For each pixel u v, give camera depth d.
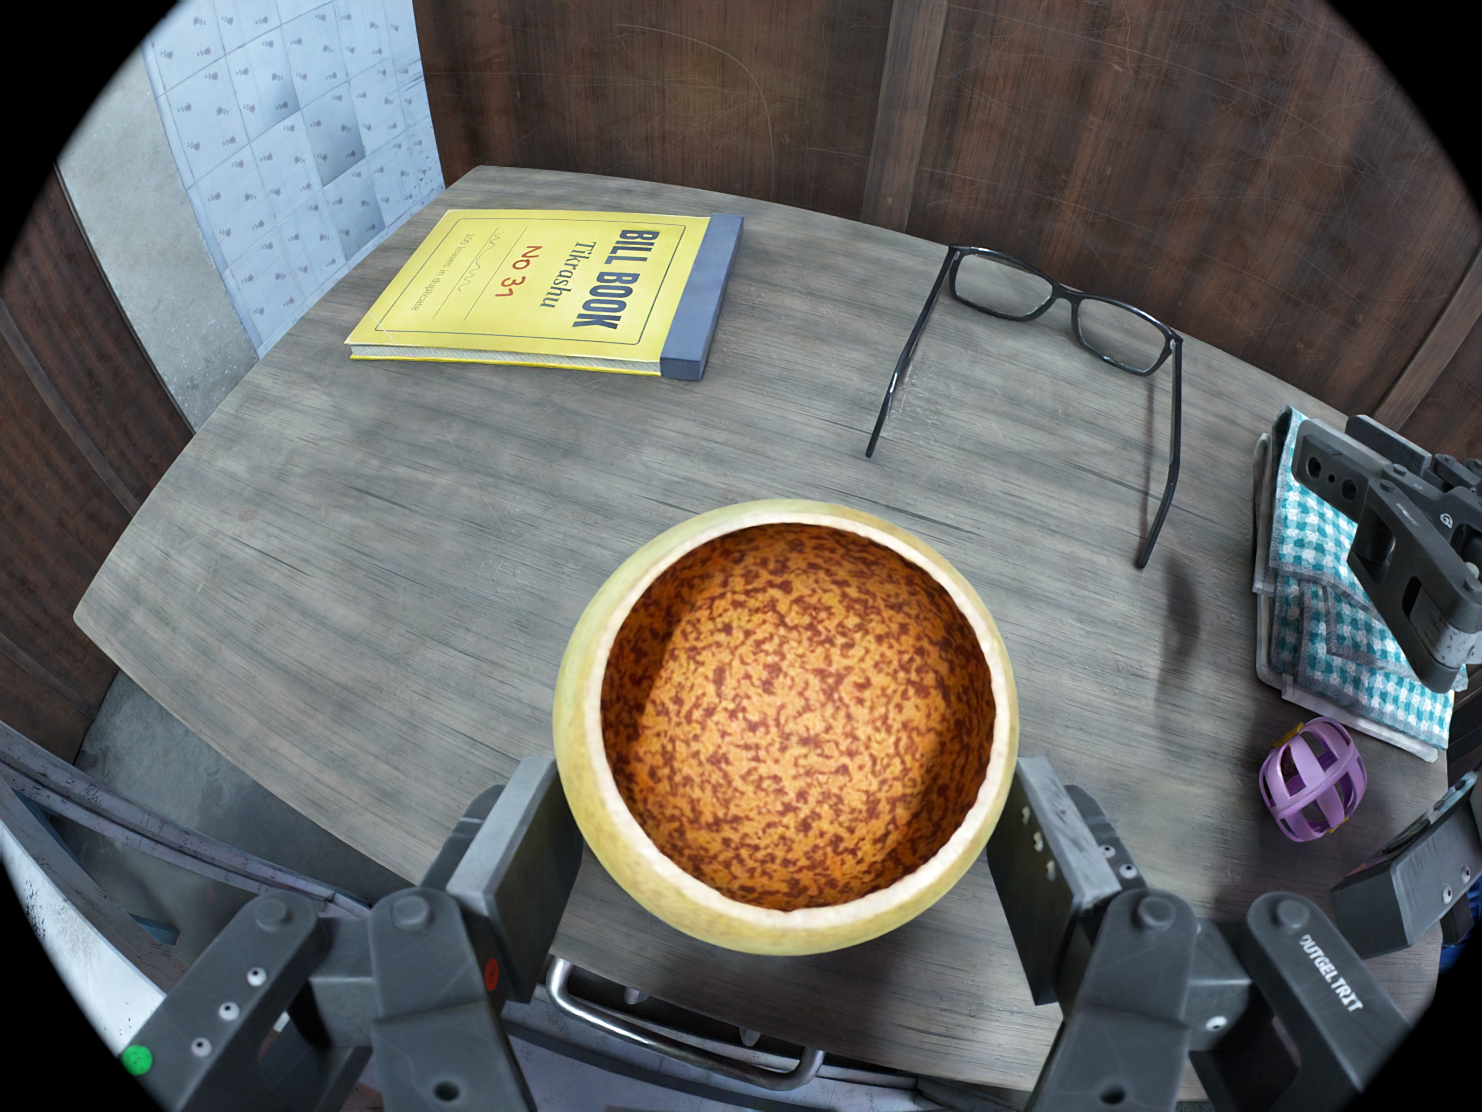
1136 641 0.262
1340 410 0.383
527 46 0.382
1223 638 0.264
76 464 0.865
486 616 0.256
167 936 0.785
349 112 1.209
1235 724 0.242
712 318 0.332
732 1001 0.189
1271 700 0.248
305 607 0.252
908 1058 0.179
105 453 0.934
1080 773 0.232
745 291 0.365
